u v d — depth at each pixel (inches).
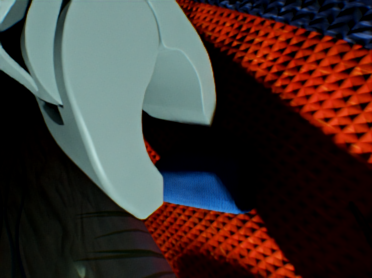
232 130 7.03
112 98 2.73
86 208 8.10
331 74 4.75
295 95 5.44
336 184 4.43
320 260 4.45
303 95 5.27
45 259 6.71
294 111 5.42
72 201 8.56
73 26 2.36
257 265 5.63
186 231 8.01
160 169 7.35
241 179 5.34
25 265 6.80
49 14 2.69
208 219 7.29
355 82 4.33
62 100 2.78
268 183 5.78
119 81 2.76
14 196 10.14
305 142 5.11
